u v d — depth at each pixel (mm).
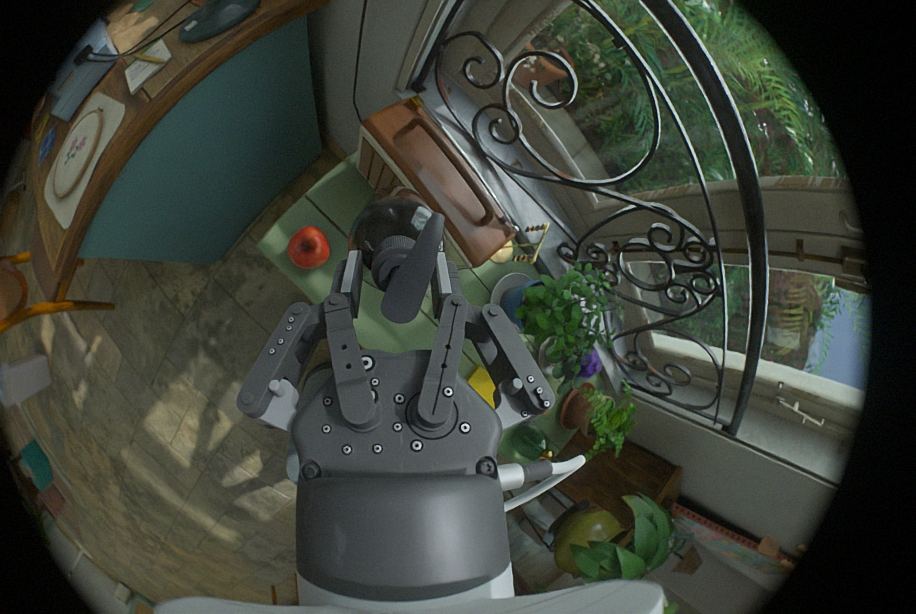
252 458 966
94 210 152
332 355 97
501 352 115
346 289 128
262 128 453
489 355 133
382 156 303
